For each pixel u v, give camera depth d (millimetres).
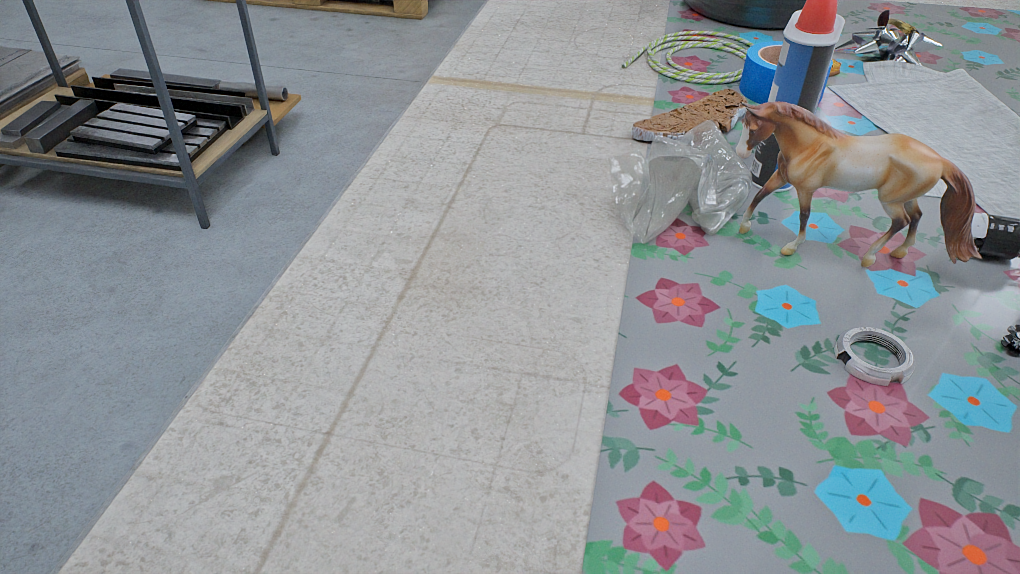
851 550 456
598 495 485
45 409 1571
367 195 775
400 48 3188
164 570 443
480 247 704
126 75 2614
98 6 3572
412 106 943
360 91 2840
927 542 461
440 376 570
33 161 2084
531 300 643
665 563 448
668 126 878
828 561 450
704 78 1012
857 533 465
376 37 3288
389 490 488
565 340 604
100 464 1461
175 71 2972
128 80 2557
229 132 2208
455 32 3346
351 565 446
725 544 458
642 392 557
